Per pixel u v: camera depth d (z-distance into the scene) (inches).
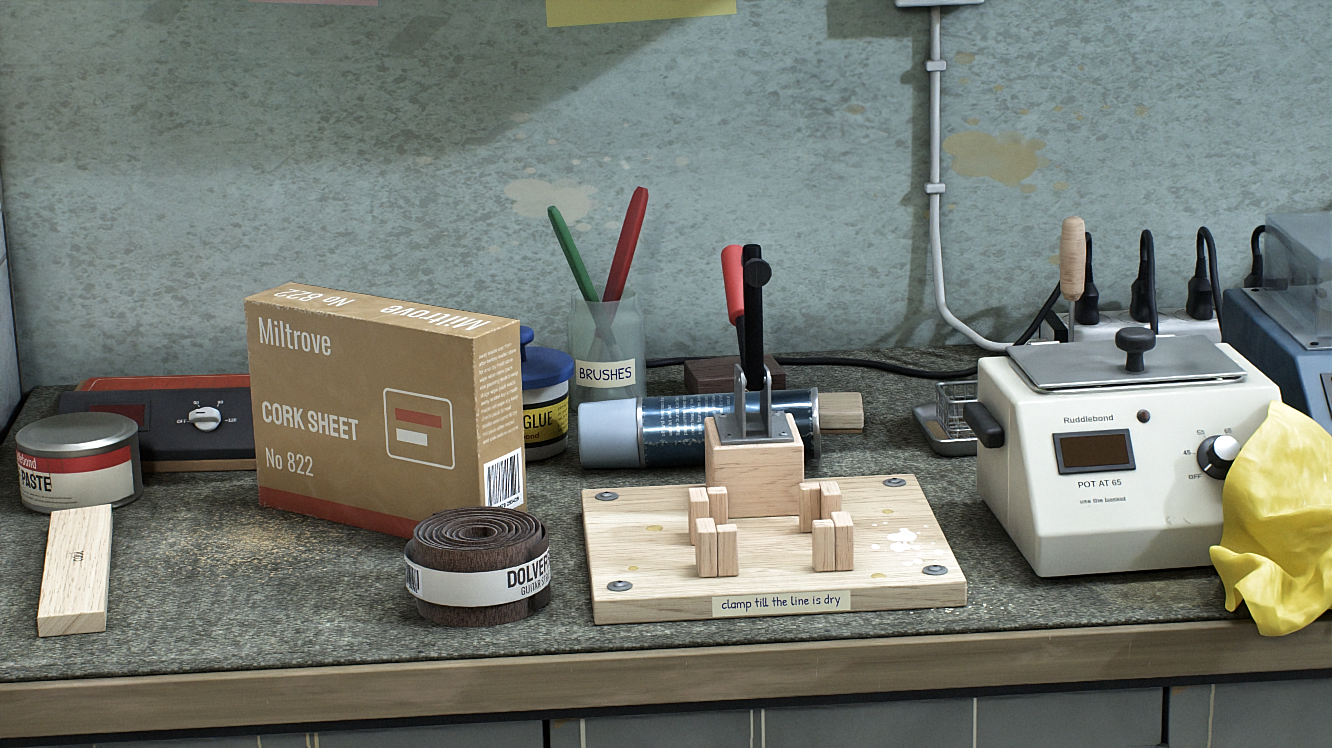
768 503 67.57
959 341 84.98
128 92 80.73
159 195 81.73
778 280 83.95
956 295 84.52
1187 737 64.77
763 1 81.31
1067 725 64.44
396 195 82.27
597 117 82.00
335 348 68.50
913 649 61.84
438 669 61.14
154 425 74.63
